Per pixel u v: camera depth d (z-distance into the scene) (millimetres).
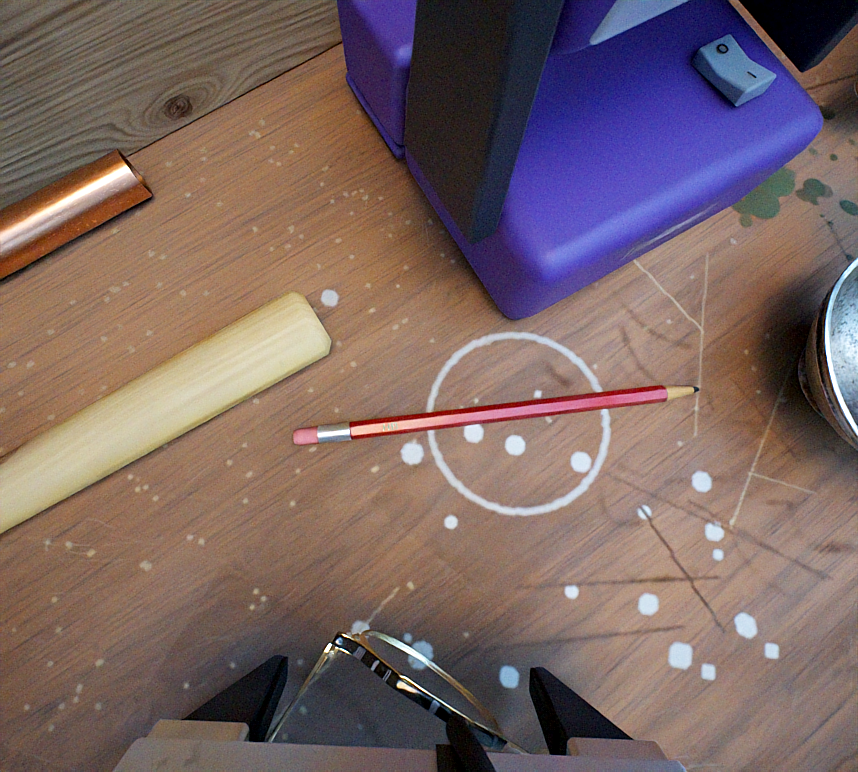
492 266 175
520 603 183
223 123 223
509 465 194
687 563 189
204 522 185
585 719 138
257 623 178
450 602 182
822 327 172
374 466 192
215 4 183
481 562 186
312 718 172
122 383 195
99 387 195
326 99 227
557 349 205
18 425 190
